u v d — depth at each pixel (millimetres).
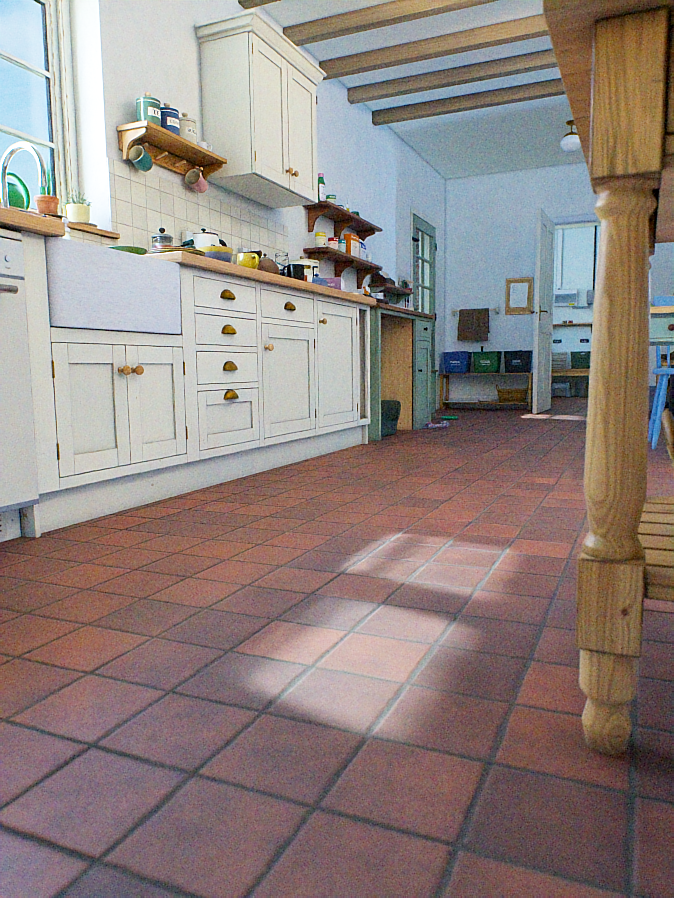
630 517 804
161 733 907
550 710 956
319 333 3615
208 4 3578
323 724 925
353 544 1869
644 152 744
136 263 2275
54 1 2890
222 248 2835
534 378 6793
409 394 5251
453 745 870
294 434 3398
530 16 4187
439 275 7730
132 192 3093
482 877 645
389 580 1549
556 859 667
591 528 833
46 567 1685
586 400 9430
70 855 681
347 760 840
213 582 1550
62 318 2001
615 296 779
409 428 5282
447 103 5443
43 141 2876
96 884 642
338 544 1871
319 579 1562
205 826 721
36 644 1209
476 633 1235
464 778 800
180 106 3398
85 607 1396
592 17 744
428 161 7118
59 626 1293
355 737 892
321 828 716
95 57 2913
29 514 1985
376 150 5828
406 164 6553
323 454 3834
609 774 805
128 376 2288
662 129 735
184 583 1545
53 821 732
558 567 1633
